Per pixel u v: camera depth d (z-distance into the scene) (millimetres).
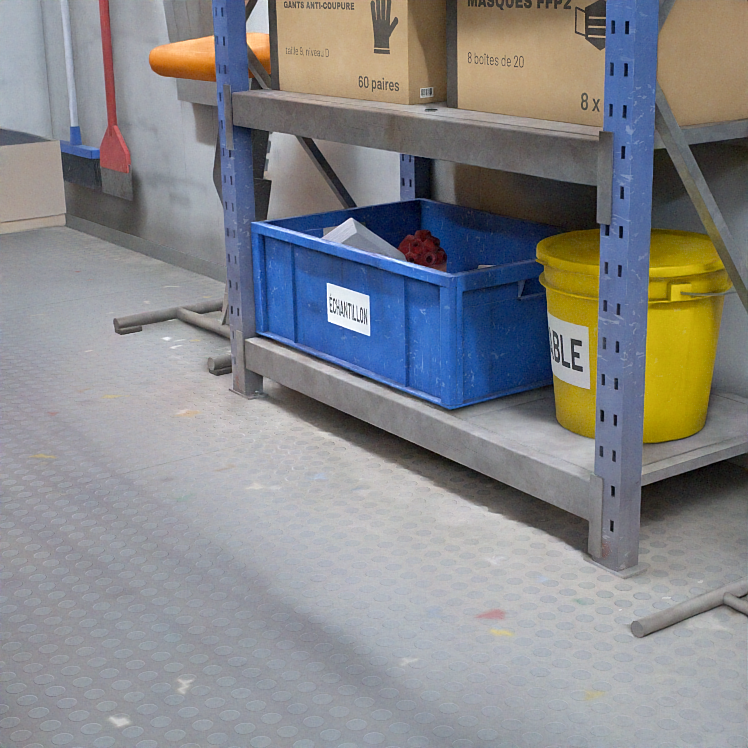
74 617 1775
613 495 1887
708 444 1995
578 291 1953
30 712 1553
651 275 1891
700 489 2147
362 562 1917
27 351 2998
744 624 1716
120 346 3020
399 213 2726
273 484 2208
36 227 416
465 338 2147
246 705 1557
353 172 3004
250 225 2562
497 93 2024
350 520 2060
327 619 1754
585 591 1814
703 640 1678
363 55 2250
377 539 1991
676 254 1985
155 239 3883
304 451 2352
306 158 3151
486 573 1874
